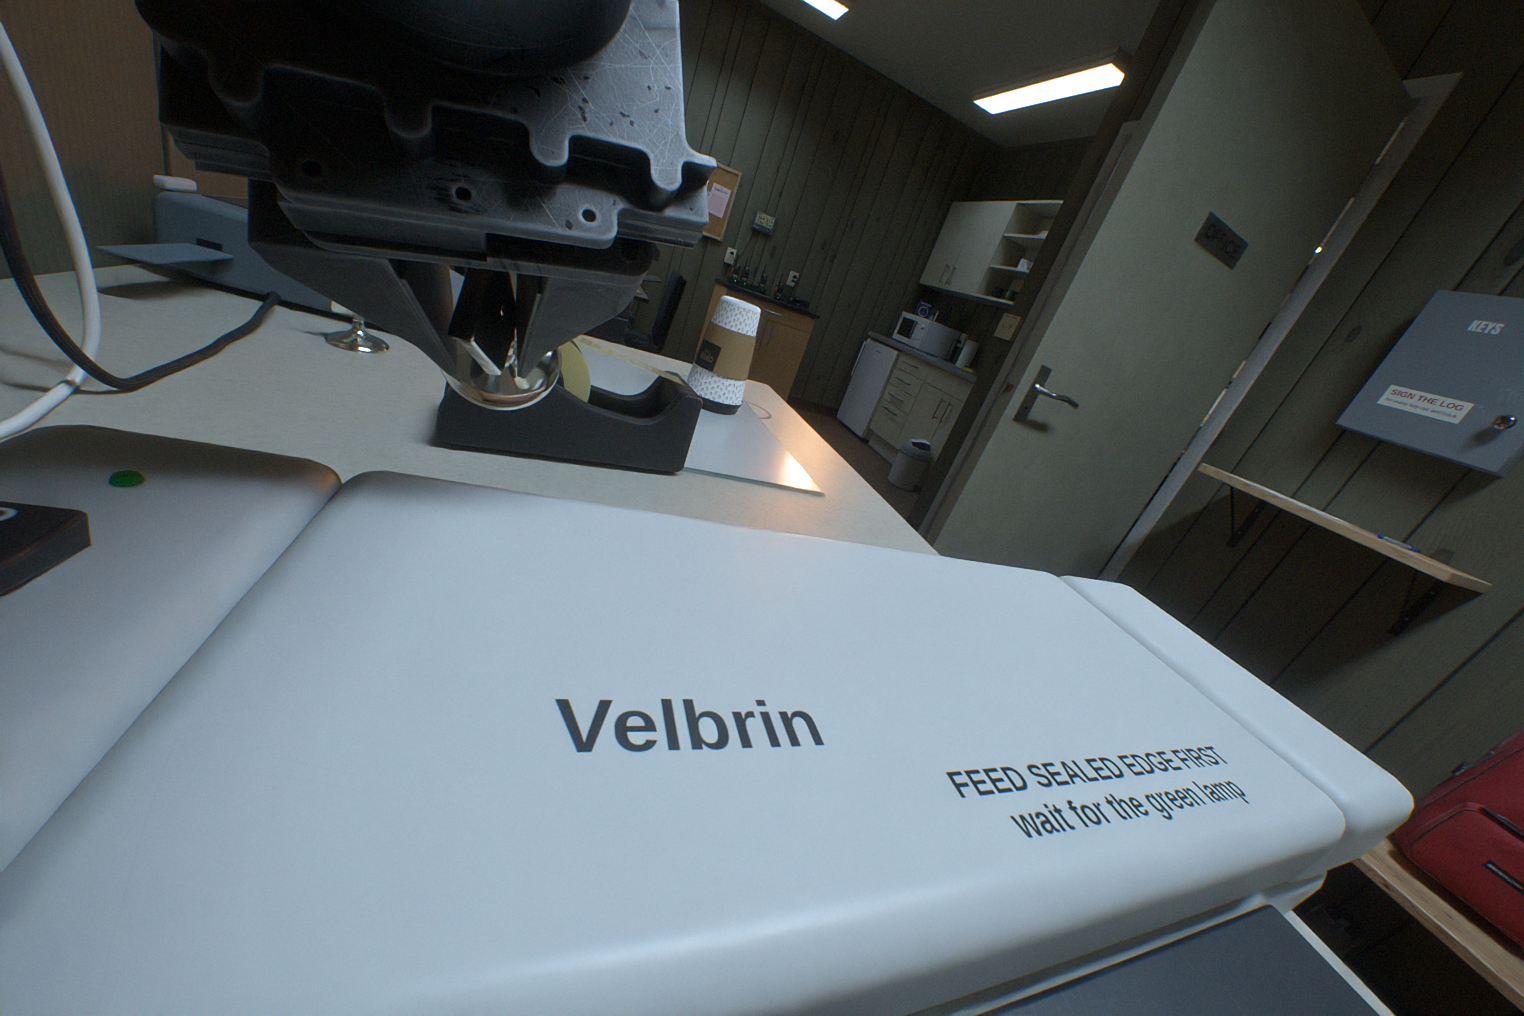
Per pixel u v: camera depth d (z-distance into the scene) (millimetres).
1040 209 3640
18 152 282
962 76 3423
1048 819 86
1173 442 1641
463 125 79
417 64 73
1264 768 124
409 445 272
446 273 142
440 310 133
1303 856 111
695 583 116
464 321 137
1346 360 1339
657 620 100
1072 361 1316
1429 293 1212
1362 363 1309
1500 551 1059
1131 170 1097
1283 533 1410
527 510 119
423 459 264
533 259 95
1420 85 1261
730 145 3791
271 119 68
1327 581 1310
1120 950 109
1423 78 1257
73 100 307
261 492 94
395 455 259
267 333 339
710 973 53
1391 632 1186
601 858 59
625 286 108
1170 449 1654
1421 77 1270
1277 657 1378
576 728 73
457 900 51
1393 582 1199
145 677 61
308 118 71
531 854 57
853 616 125
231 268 372
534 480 284
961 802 84
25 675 55
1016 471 1450
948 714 104
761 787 75
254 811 51
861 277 4564
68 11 293
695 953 54
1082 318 1257
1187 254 1269
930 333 4365
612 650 89
